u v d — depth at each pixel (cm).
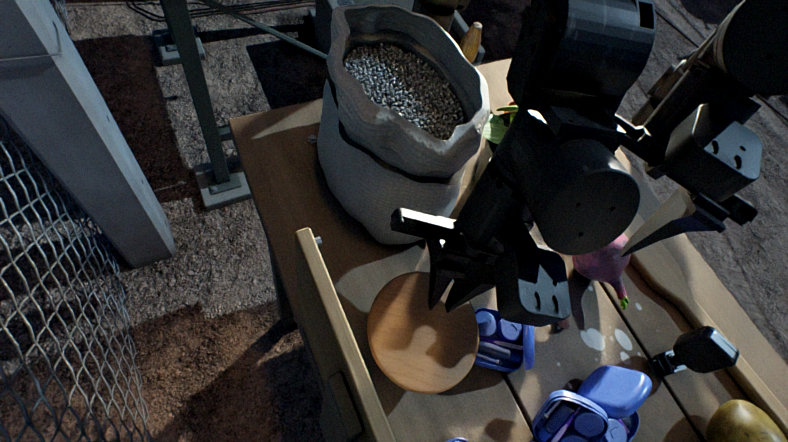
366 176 44.9
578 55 25.0
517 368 48.1
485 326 49.6
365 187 45.7
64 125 71.6
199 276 117.1
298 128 59.5
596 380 47.4
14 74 61.9
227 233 124.6
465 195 60.1
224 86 149.7
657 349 54.9
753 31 24.2
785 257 167.8
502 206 32.2
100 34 149.1
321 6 151.6
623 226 25.9
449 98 48.8
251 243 124.7
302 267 31.5
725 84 30.7
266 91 152.6
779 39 23.8
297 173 56.1
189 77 93.9
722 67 26.9
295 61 162.4
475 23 52.8
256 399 105.8
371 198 46.2
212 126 108.3
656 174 34.8
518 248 28.9
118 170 84.5
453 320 43.9
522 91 27.4
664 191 171.1
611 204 24.7
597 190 24.0
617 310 56.9
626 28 24.7
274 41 165.1
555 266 29.8
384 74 47.6
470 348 42.9
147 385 102.3
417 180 42.5
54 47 62.1
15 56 60.1
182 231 122.0
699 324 56.2
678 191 38.4
